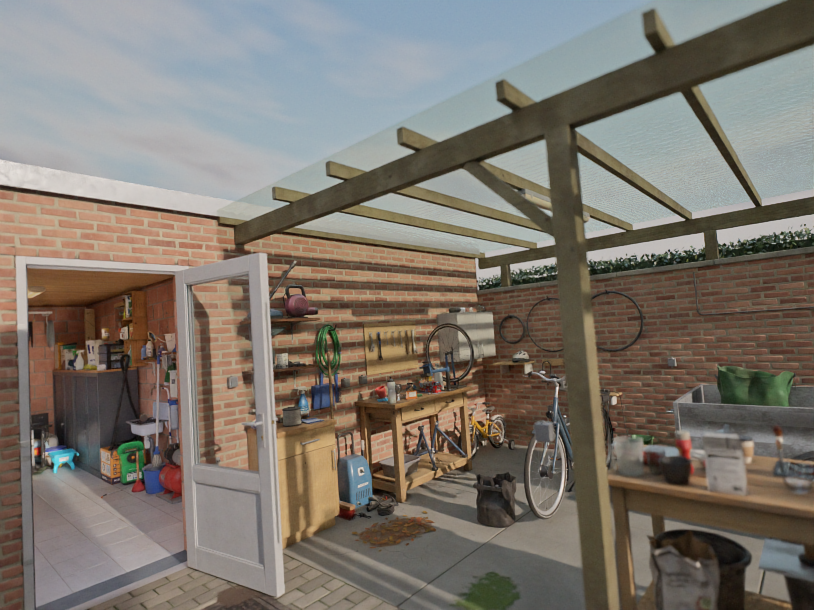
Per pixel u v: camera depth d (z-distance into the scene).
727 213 4.517
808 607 1.855
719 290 4.512
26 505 2.656
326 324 4.316
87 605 2.842
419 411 4.494
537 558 3.047
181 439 3.567
